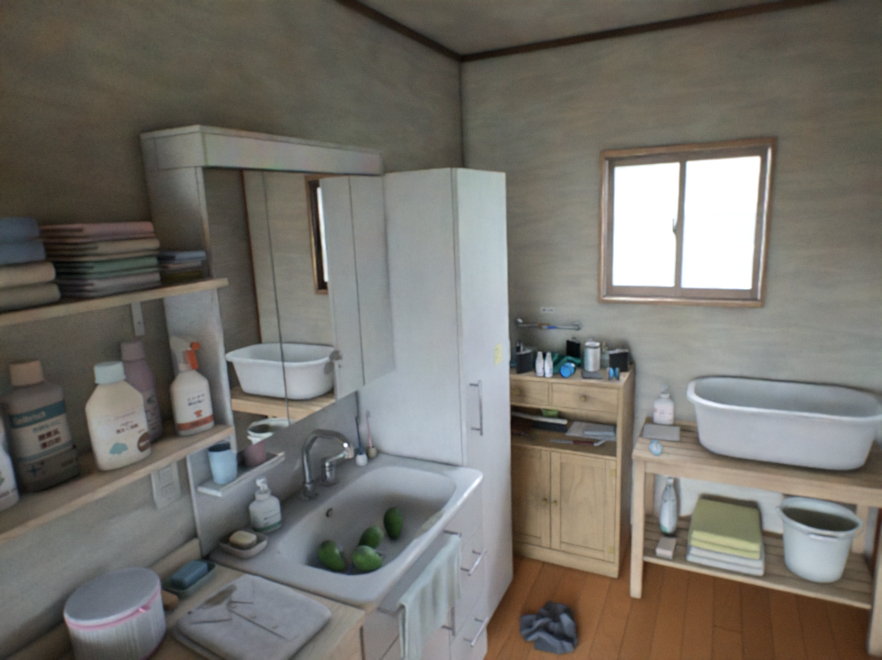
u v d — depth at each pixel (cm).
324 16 188.4
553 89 266.9
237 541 154.2
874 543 247.7
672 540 253.0
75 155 119.1
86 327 123.1
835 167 226.5
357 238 179.9
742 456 224.9
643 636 226.6
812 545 223.7
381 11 213.8
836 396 235.1
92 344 124.4
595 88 258.9
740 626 229.5
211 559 152.8
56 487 107.8
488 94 280.7
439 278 190.4
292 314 154.4
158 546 142.2
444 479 194.1
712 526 242.9
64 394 119.7
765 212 242.0
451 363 195.0
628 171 266.5
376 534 175.8
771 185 236.1
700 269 258.8
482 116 284.2
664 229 264.9
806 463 215.4
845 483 204.7
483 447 214.0
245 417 141.0
